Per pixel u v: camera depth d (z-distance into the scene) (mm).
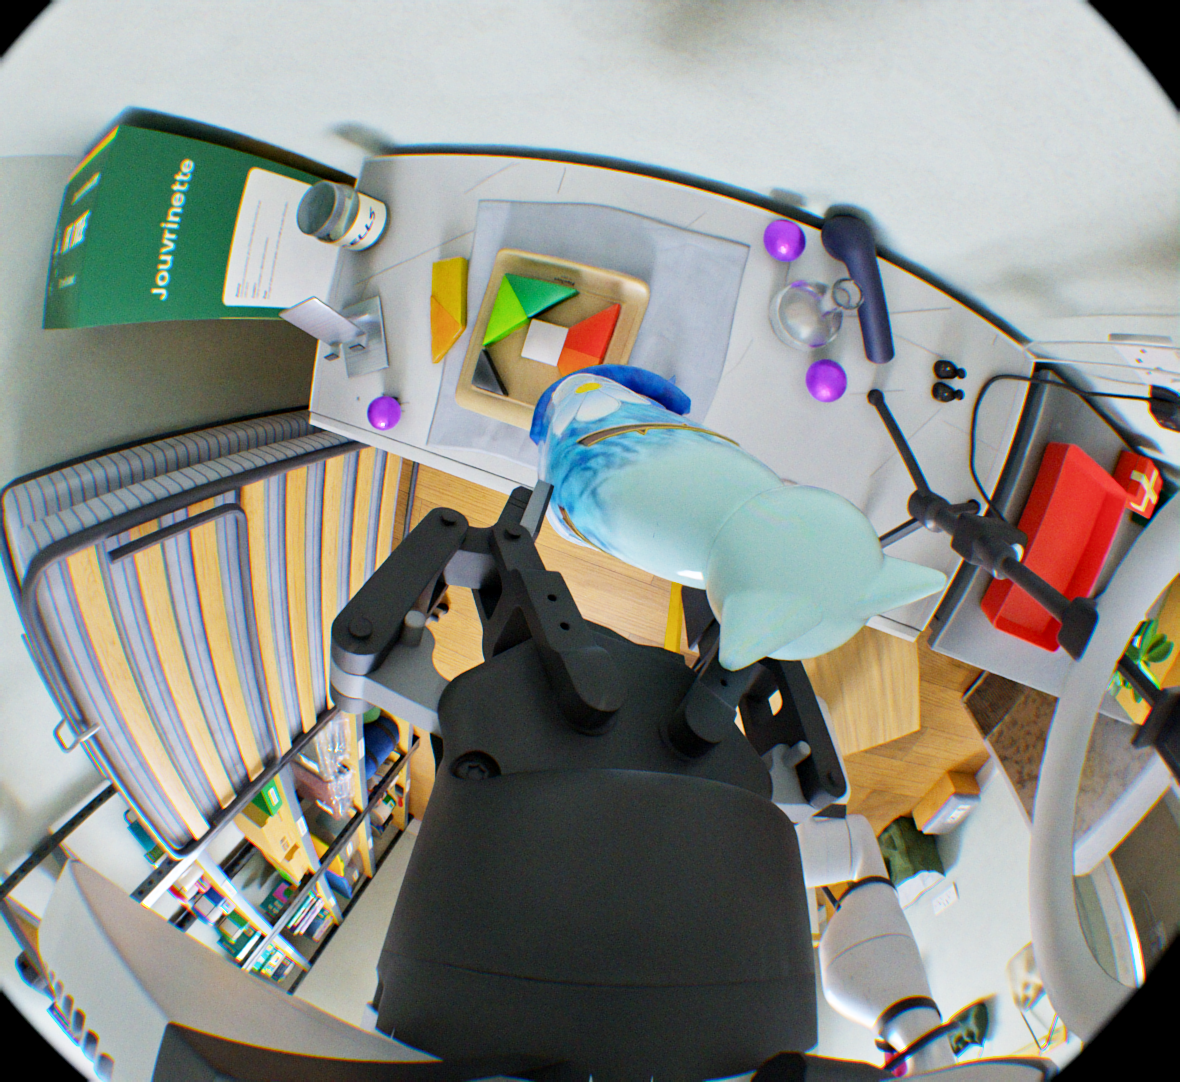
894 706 622
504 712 84
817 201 318
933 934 914
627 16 147
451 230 444
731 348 416
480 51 207
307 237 536
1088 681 111
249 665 697
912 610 440
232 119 282
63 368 374
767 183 327
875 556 95
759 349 409
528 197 412
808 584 94
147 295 327
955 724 1237
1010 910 631
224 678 613
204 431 658
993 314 320
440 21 165
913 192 217
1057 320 227
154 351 556
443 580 130
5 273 185
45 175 162
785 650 102
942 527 306
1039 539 359
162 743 470
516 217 422
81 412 440
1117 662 96
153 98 167
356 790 1420
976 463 370
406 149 437
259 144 380
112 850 516
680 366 435
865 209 287
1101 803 385
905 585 89
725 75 184
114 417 516
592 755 83
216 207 360
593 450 151
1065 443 293
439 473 1456
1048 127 62
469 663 1682
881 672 612
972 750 1242
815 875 376
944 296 328
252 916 761
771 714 140
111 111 146
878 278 309
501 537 128
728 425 441
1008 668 416
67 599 303
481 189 420
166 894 682
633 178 380
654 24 150
